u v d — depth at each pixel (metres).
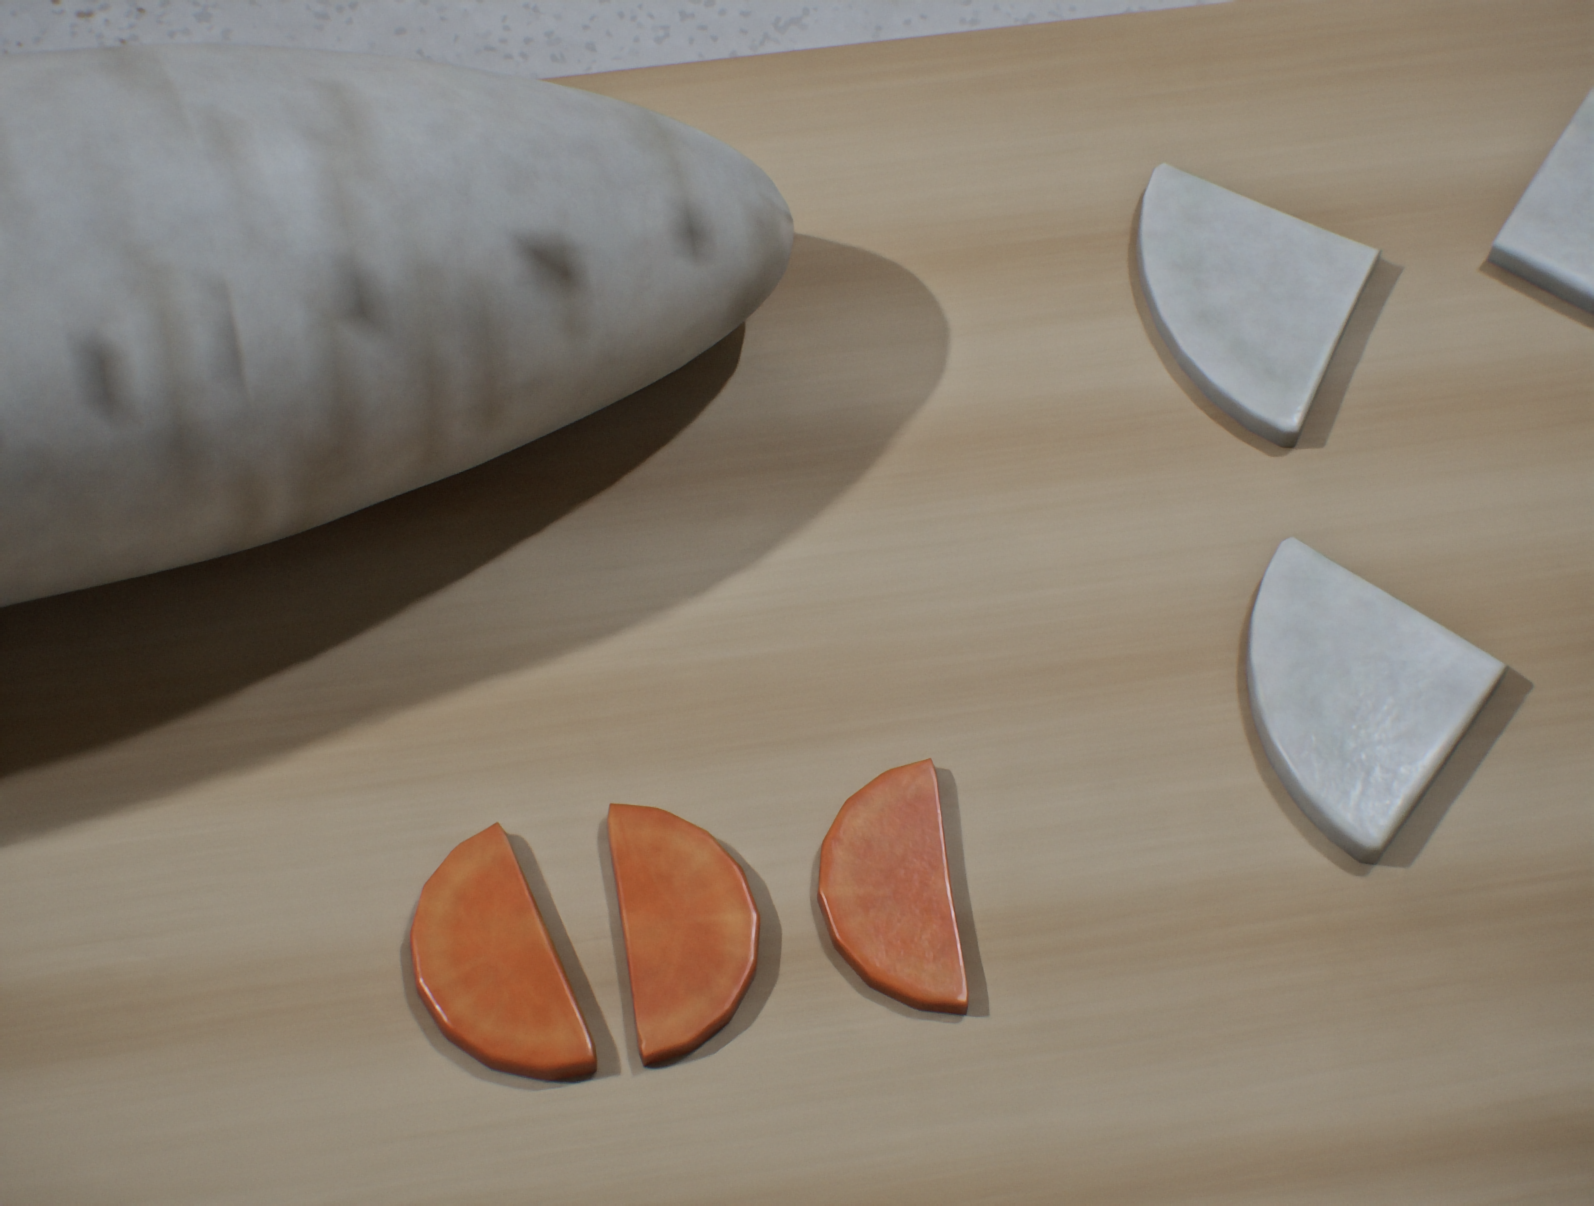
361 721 0.501
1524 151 0.556
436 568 0.512
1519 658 0.516
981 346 0.534
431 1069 0.479
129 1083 0.476
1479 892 0.499
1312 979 0.492
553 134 0.491
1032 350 0.534
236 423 0.470
